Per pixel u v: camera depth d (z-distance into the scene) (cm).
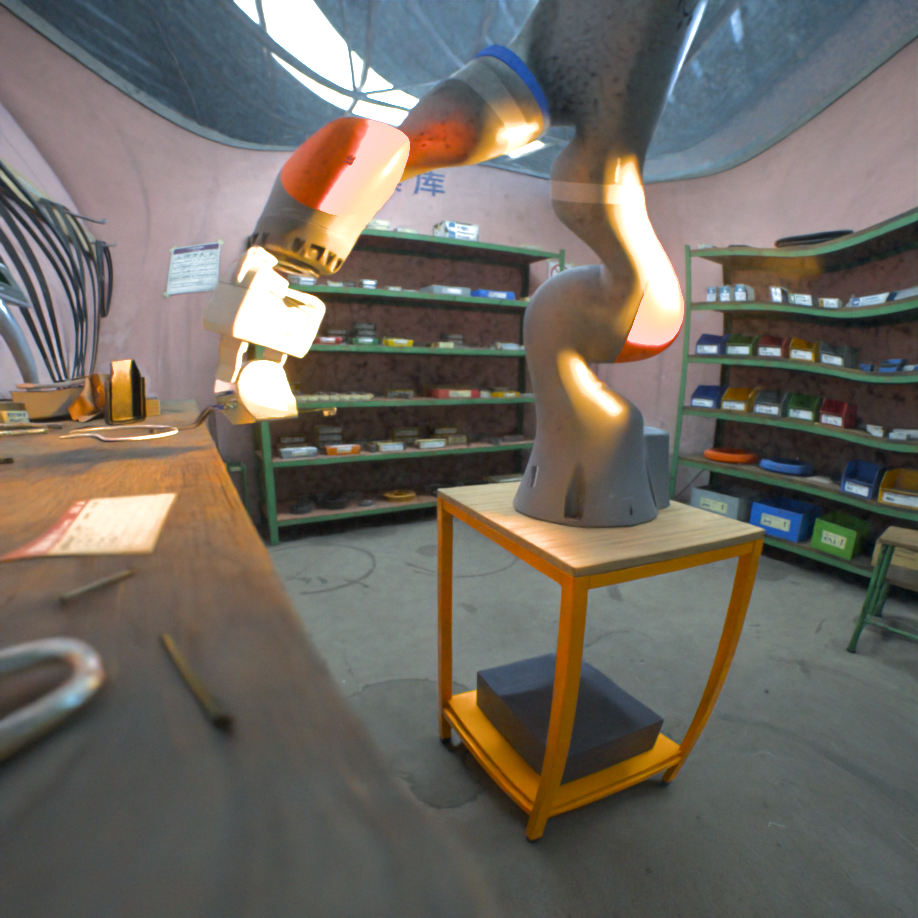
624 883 73.1
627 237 66.0
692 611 183.4
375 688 137.8
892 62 200.4
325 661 150.5
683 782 91.7
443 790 98.2
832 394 221.3
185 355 244.1
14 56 194.9
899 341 185.0
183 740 10.1
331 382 282.6
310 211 44.3
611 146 54.4
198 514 29.8
